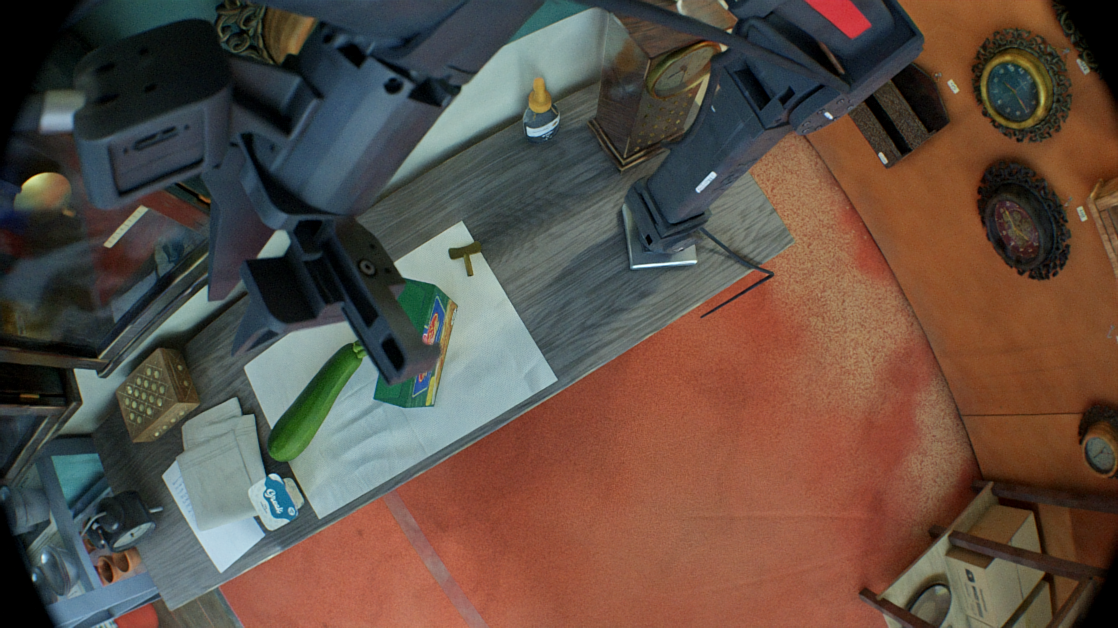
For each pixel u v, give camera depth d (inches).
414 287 21.44
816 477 55.82
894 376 57.38
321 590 53.25
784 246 27.27
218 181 6.86
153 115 3.43
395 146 6.29
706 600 53.96
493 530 54.73
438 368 25.19
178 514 24.78
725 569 54.45
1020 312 39.00
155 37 3.78
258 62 4.71
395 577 53.77
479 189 27.37
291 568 53.46
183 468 25.03
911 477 55.84
